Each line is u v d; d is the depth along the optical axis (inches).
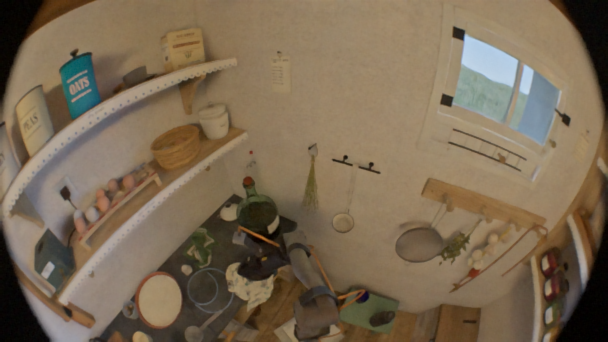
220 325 19.75
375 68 15.80
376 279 36.87
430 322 31.02
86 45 7.79
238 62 22.58
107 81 12.95
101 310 11.63
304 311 9.93
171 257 28.34
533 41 4.41
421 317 37.18
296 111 23.00
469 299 25.89
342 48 16.11
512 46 6.72
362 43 14.93
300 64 19.12
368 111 18.69
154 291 20.75
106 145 15.39
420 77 14.08
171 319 17.66
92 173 13.85
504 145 11.87
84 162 12.46
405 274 30.97
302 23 16.15
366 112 18.87
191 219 33.09
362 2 12.39
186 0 17.53
